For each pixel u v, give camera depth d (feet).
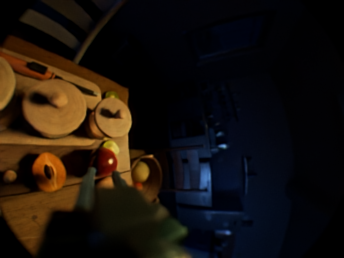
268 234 3.590
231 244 4.772
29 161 0.245
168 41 3.718
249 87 6.212
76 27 1.753
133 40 3.004
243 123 6.330
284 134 4.667
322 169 1.760
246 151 6.010
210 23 2.843
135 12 2.141
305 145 3.068
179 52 4.461
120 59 3.605
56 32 0.513
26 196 0.178
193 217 5.235
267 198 4.566
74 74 0.525
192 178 2.160
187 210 5.523
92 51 2.551
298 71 2.617
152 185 2.056
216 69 5.877
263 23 2.198
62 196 0.350
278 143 4.854
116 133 0.523
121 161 0.851
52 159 0.328
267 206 4.399
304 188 2.707
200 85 6.887
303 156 3.195
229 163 6.503
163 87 7.926
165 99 7.886
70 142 0.458
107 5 0.512
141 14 2.265
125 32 2.904
